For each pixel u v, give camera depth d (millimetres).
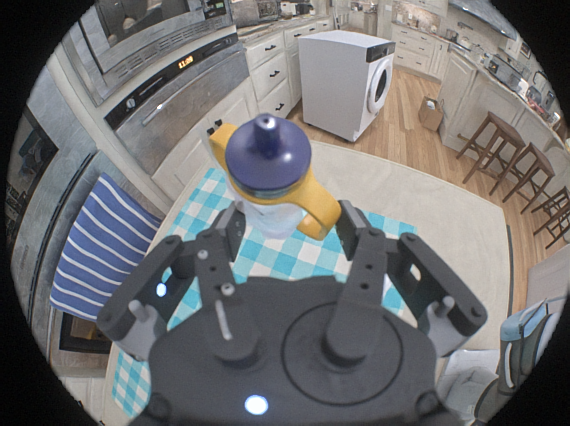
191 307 319
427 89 2090
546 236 758
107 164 357
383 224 373
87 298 276
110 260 353
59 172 207
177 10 310
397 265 81
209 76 615
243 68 780
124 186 437
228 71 699
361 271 57
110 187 339
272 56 1019
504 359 83
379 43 855
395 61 2294
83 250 268
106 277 355
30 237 127
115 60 242
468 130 1173
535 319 64
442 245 333
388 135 1527
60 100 140
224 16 505
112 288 378
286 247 368
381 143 1478
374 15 3344
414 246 74
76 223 254
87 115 260
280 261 356
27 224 118
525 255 783
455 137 1333
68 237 234
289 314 50
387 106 1780
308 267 346
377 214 385
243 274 348
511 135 652
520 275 725
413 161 1361
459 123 1182
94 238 314
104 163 346
